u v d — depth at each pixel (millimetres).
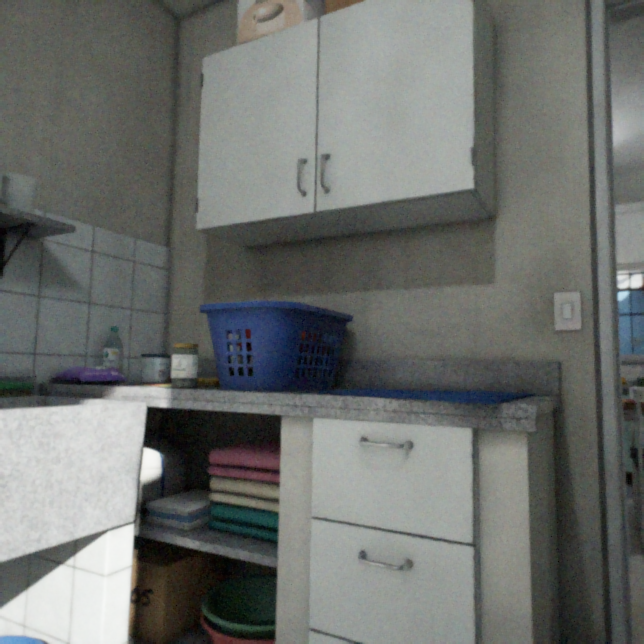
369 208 1617
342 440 1251
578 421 1526
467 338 1701
